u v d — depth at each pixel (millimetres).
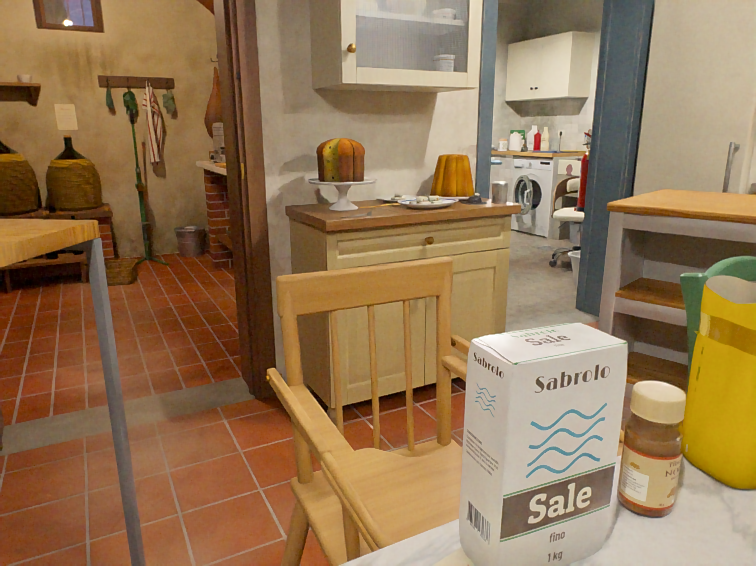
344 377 2197
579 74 5913
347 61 2021
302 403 864
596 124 3358
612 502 468
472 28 2231
